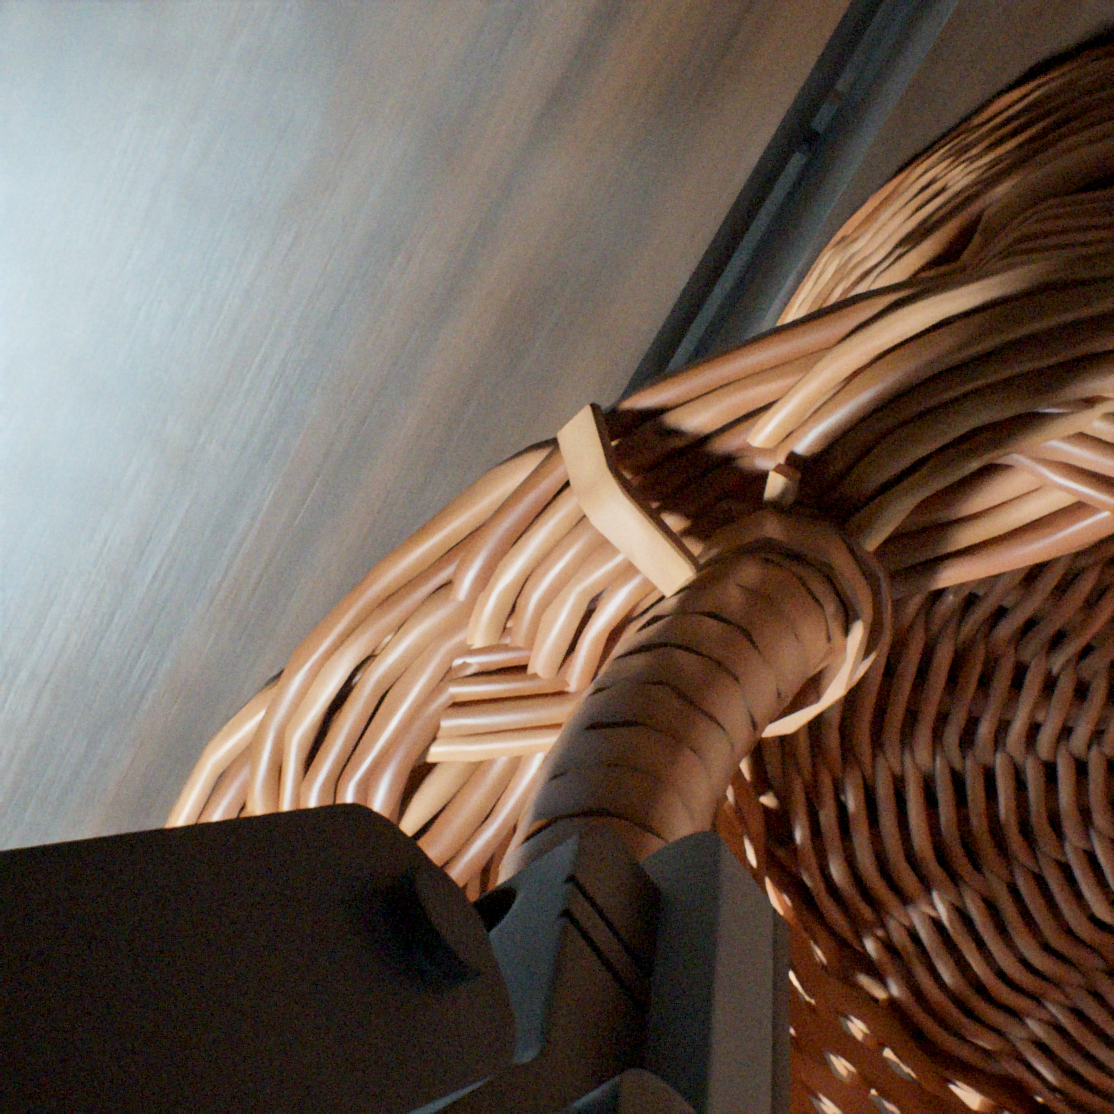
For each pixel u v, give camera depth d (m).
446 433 0.415
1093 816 0.372
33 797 0.467
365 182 0.396
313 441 0.420
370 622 0.234
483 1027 0.108
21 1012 0.079
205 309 0.412
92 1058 0.081
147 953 0.088
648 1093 0.119
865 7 0.371
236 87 0.393
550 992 0.131
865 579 0.218
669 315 0.397
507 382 0.408
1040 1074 0.403
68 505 0.435
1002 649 0.365
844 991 0.397
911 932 0.393
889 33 0.389
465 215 0.396
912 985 0.400
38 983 0.081
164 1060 0.085
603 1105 0.116
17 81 0.400
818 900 0.389
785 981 0.151
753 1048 0.139
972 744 0.375
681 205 0.388
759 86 0.377
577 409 0.408
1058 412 0.209
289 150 0.396
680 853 0.158
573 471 0.221
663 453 0.220
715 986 0.139
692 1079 0.131
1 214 0.411
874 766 0.379
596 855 0.149
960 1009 0.401
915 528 0.218
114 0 0.390
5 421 0.430
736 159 0.383
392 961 0.104
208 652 0.444
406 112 0.390
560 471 0.223
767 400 0.216
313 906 0.101
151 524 0.434
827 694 0.219
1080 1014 0.397
